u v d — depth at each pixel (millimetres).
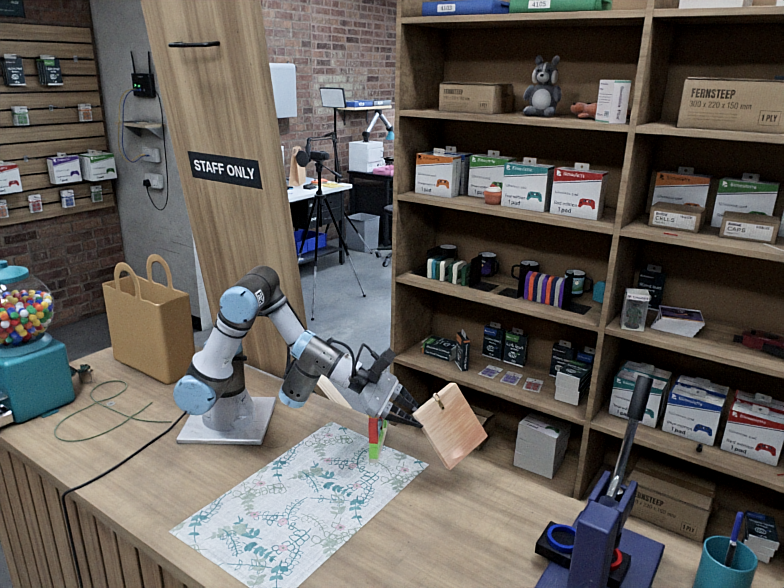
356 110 6404
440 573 1065
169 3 1361
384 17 6451
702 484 2327
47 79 3710
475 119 2231
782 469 2049
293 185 5339
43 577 1576
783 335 2133
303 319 1565
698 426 2180
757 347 2017
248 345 1744
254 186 1446
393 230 2588
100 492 1247
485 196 2367
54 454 1365
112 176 4145
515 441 2838
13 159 3763
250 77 1309
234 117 1389
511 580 1053
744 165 2066
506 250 2680
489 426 2817
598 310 2325
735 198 2041
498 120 2181
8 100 3652
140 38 3748
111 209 4384
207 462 1350
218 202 1553
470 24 2274
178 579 1079
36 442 1406
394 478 1309
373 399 1197
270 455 1379
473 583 1045
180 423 1494
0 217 3740
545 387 2555
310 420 1519
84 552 1353
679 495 2265
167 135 3857
